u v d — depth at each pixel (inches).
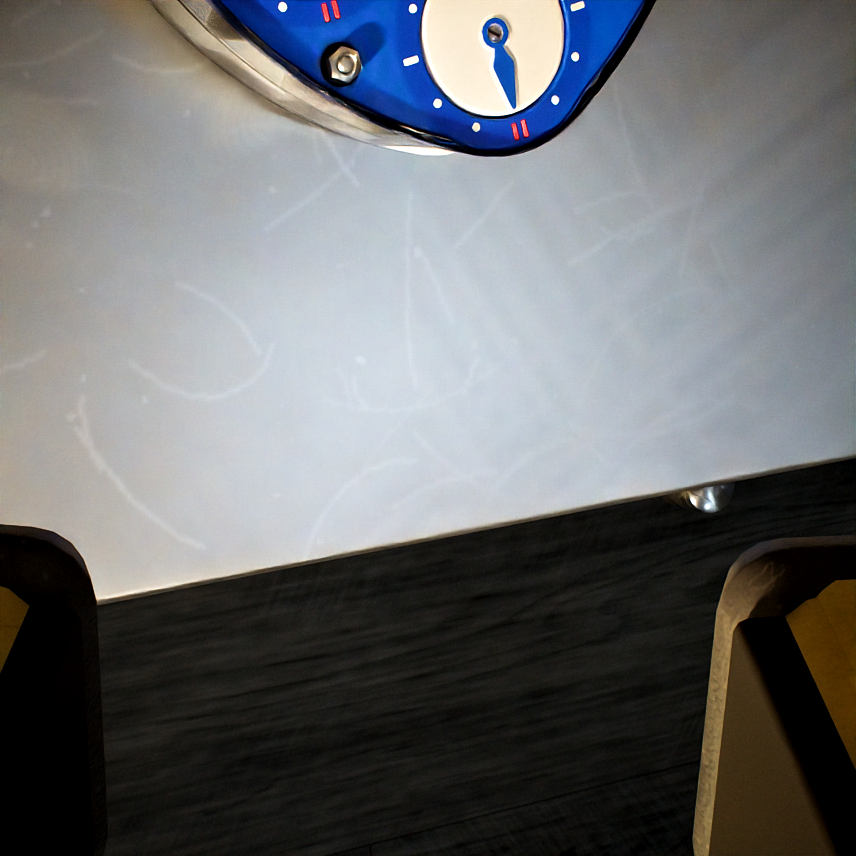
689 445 14.69
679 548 57.14
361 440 13.65
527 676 55.61
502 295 13.96
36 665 4.56
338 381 13.54
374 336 13.61
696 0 14.33
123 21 12.70
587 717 56.51
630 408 14.46
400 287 13.65
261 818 52.87
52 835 4.61
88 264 12.77
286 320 13.34
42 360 12.72
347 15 12.36
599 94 14.10
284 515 13.48
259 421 13.34
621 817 57.30
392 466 13.76
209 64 12.95
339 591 53.08
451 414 13.90
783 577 4.81
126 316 12.91
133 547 13.09
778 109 14.70
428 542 53.97
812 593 4.78
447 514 13.97
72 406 12.83
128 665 50.97
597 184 14.17
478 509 14.06
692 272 14.55
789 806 4.41
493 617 54.99
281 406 13.39
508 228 13.92
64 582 4.79
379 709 53.90
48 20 12.51
